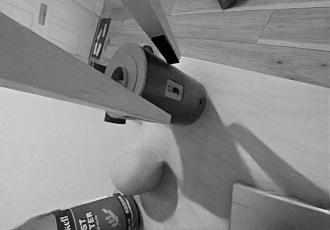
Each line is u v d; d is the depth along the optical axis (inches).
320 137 3.63
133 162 6.44
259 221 4.12
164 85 4.02
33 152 14.68
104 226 6.88
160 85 3.91
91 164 16.56
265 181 4.41
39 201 10.57
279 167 4.19
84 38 106.46
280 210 3.81
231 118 5.30
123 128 30.14
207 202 5.71
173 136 7.22
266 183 4.39
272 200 3.95
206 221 5.67
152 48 59.14
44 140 17.06
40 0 82.89
